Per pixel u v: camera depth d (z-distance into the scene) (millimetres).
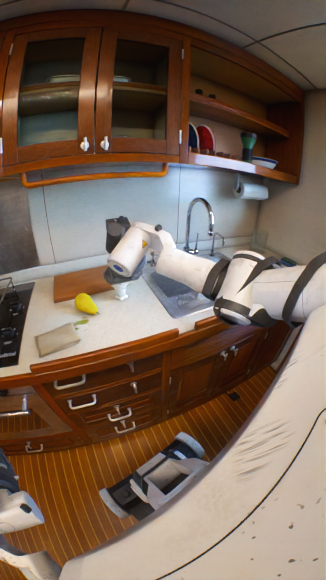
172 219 1079
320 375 53
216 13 246
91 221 895
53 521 393
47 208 771
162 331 616
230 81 706
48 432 634
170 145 605
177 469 393
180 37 372
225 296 342
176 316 676
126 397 711
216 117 802
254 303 319
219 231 1262
